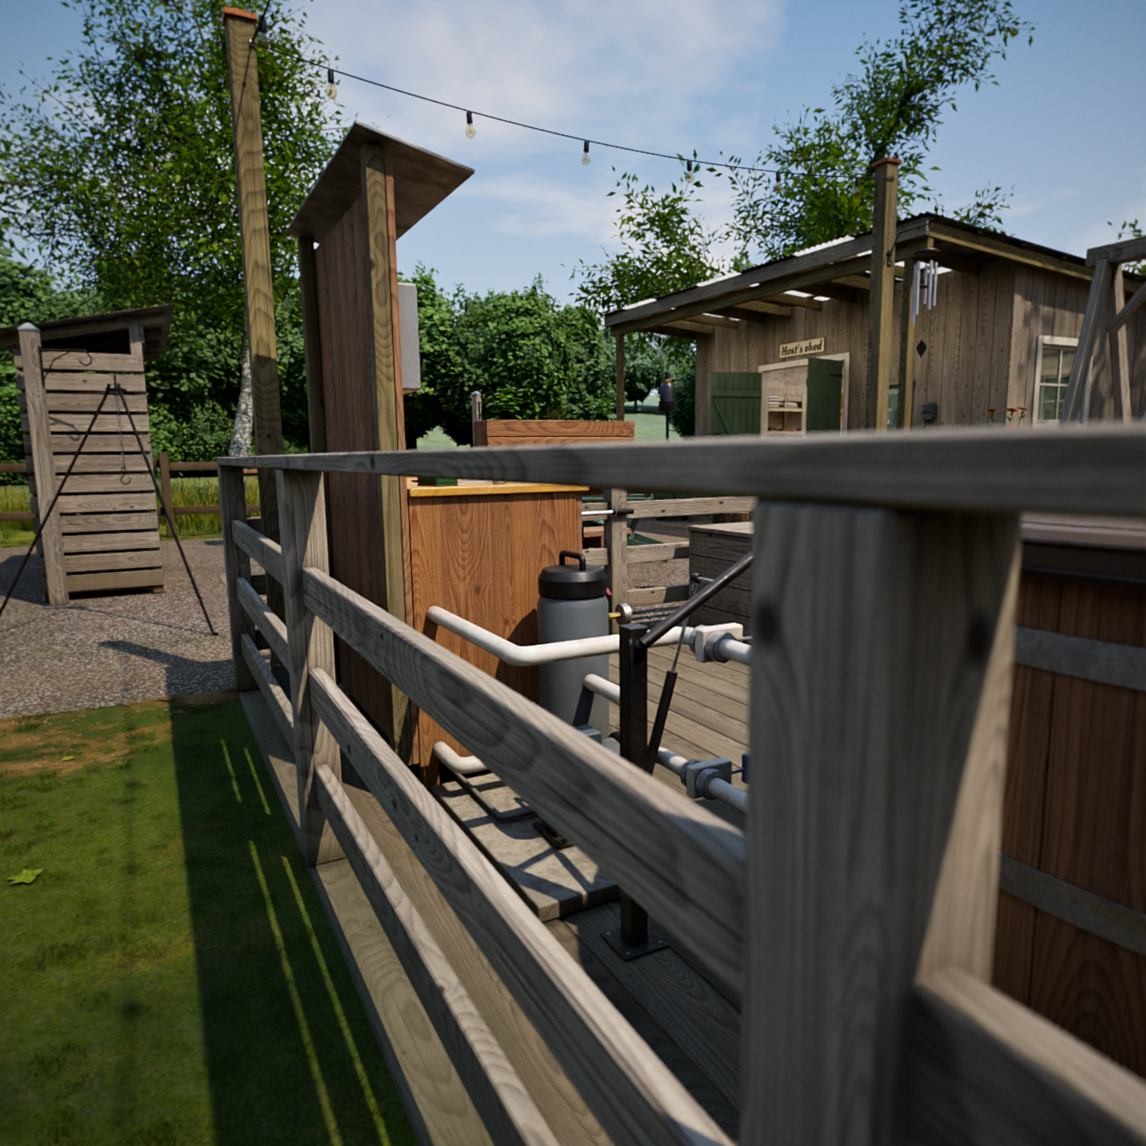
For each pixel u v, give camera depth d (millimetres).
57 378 5336
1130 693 834
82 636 4406
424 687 1021
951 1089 355
